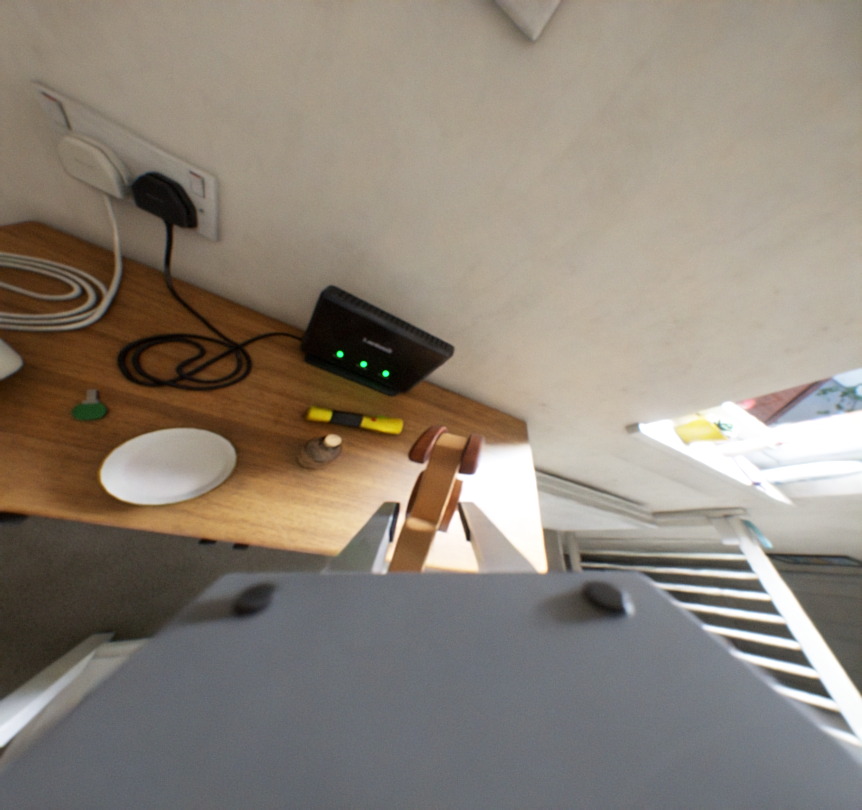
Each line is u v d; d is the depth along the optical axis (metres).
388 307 0.414
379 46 0.204
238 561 0.817
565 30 0.189
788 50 0.185
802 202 0.252
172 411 0.303
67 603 0.631
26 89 0.249
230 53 0.216
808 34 0.179
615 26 0.185
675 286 0.334
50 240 0.348
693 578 2.682
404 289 0.383
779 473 0.848
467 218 0.297
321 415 0.364
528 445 0.599
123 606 0.667
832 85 0.195
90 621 0.632
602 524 1.116
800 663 2.015
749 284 0.321
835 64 0.188
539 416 0.634
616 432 0.654
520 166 0.254
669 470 0.809
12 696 0.371
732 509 1.037
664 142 0.230
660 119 0.219
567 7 0.181
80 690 0.503
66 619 0.618
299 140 0.257
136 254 0.387
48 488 0.226
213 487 0.266
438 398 0.542
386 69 0.214
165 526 0.247
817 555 1.578
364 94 0.227
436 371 0.535
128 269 0.377
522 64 0.204
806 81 0.195
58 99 0.246
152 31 0.211
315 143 0.258
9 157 0.299
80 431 0.256
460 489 0.148
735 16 0.177
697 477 0.829
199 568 0.769
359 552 0.091
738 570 2.479
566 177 0.257
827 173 0.234
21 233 0.335
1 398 0.243
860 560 1.581
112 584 0.679
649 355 0.434
